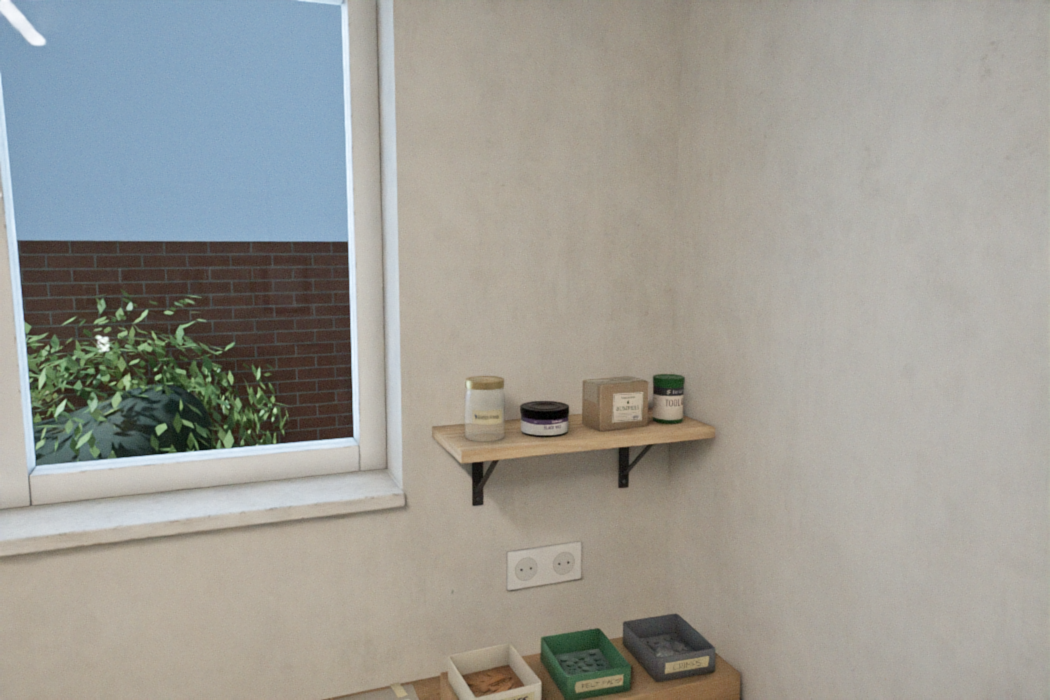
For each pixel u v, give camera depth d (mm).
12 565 1356
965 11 1058
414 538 1602
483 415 1453
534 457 1674
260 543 1495
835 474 1313
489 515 1654
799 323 1375
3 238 1410
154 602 1443
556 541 1718
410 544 1601
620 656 1501
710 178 1596
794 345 1389
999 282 1029
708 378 1634
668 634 1660
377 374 1674
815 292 1335
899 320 1177
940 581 1135
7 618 1364
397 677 1628
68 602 1393
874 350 1224
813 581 1375
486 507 1649
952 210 1087
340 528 1546
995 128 1025
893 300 1186
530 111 1573
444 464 1604
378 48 1589
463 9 1501
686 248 1687
